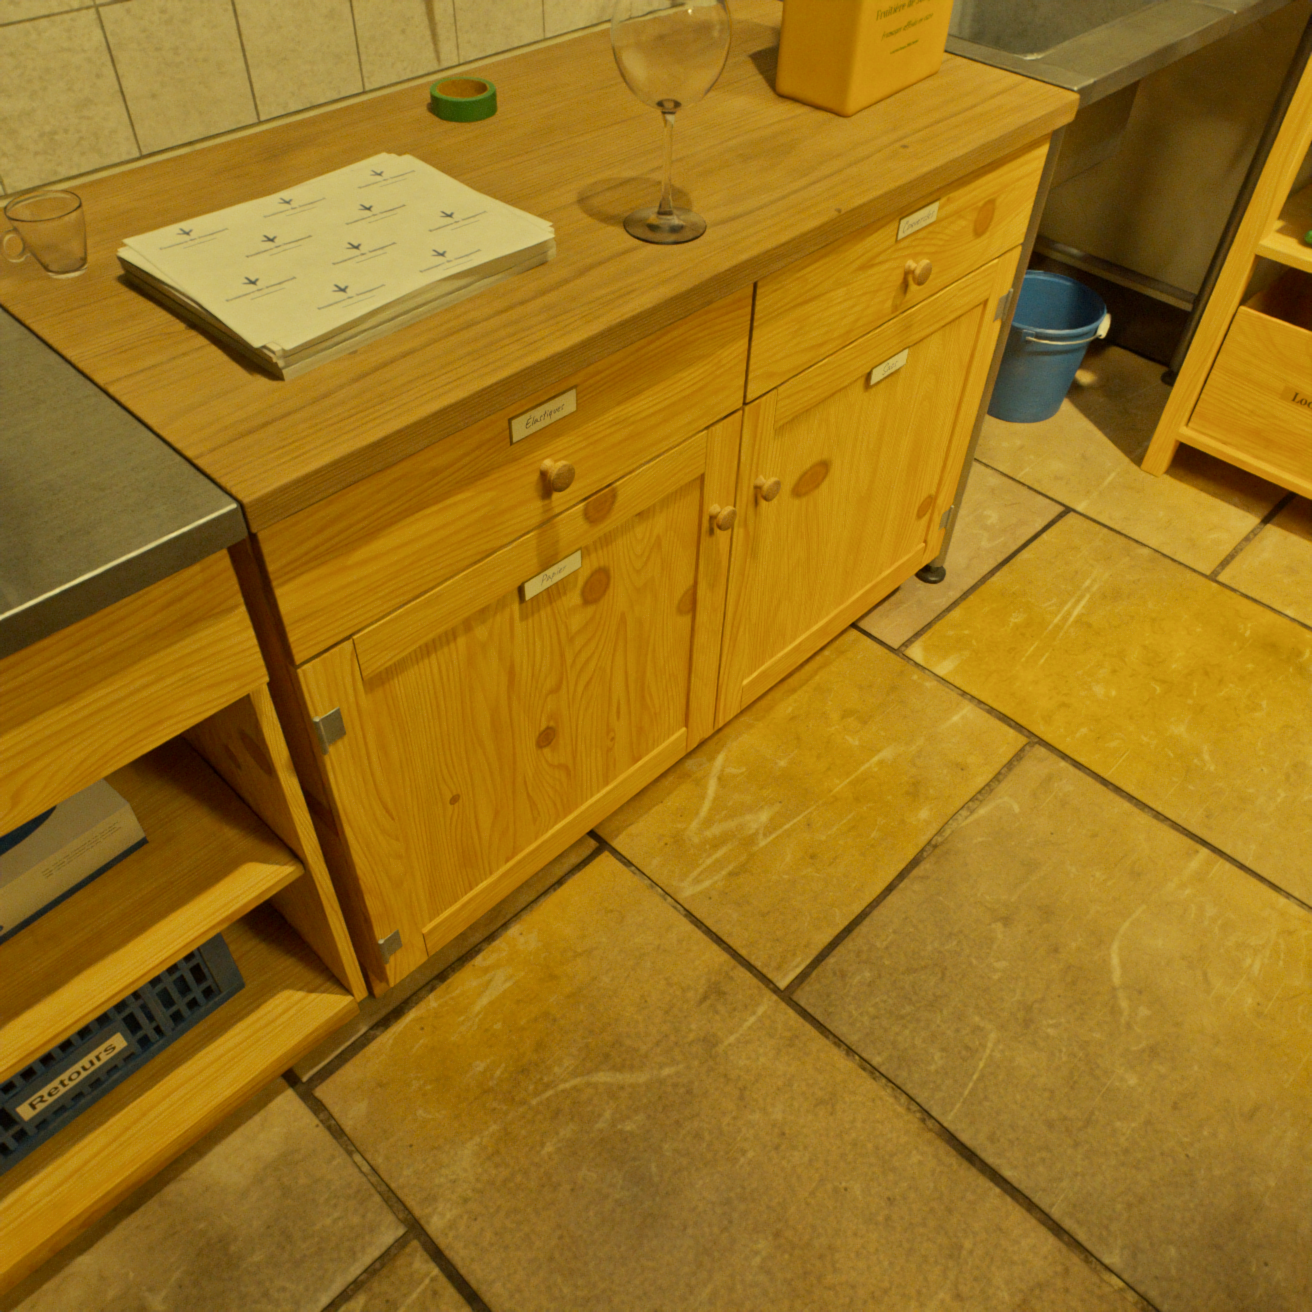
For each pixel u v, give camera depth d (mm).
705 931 1630
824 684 1968
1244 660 2037
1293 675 2014
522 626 1235
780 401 1368
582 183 1248
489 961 1581
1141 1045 1520
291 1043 1367
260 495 855
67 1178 1254
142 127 1247
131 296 1050
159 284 1020
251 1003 1402
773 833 1745
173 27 1218
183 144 1292
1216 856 1740
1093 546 2250
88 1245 1317
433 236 1084
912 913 1652
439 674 1172
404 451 936
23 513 828
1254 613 2125
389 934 1356
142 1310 1272
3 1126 1278
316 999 1408
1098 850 1740
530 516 1134
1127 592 2157
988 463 2440
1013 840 1748
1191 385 2259
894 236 1360
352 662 1055
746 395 1309
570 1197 1366
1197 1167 1411
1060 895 1681
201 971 1415
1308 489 2202
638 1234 1338
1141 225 2612
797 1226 1349
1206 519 2319
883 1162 1404
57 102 1175
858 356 1450
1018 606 2121
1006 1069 1491
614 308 1059
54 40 1145
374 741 1141
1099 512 2327
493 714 1284
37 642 805
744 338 1243
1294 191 2358
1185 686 1987
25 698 821
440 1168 1385
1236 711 1949
